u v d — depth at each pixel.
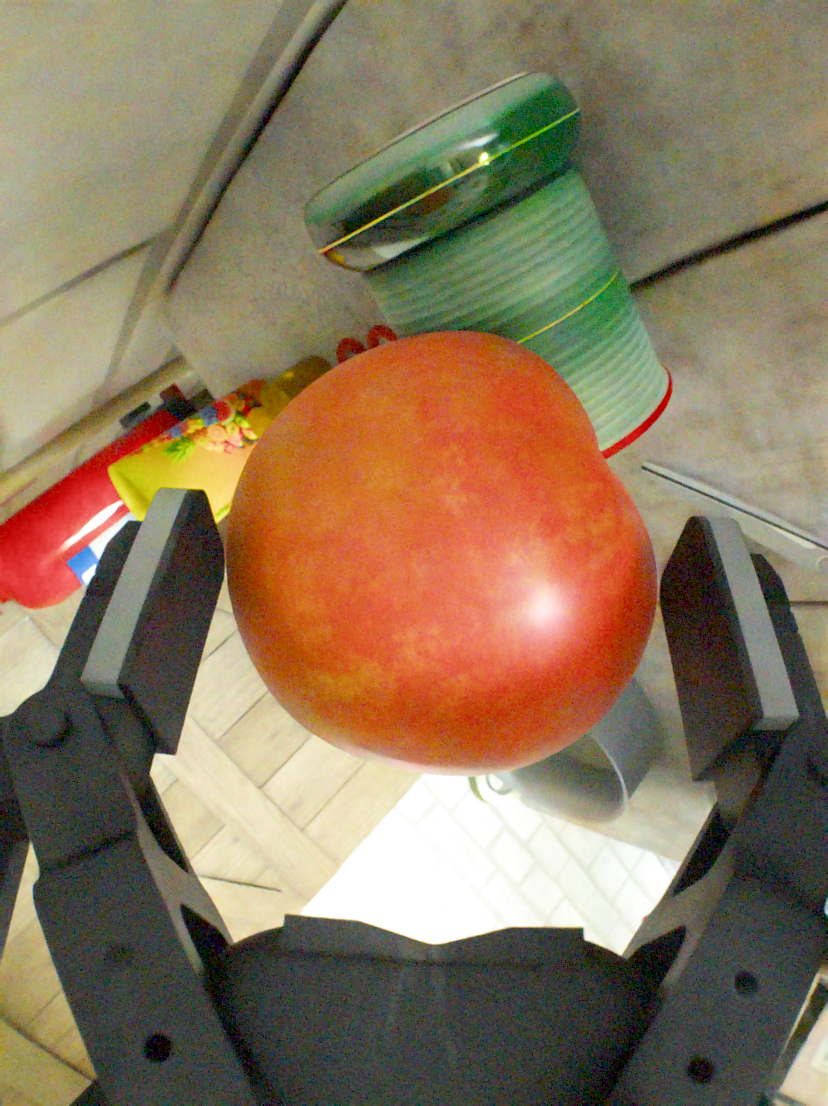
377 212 0.169
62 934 0.054
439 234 0.175
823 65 0.146
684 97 0.177
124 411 0.735
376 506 0.091
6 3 0.132
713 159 0.185
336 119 0.270
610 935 2.348
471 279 0.183
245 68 0.249
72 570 0.882
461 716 0.095
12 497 0.886
